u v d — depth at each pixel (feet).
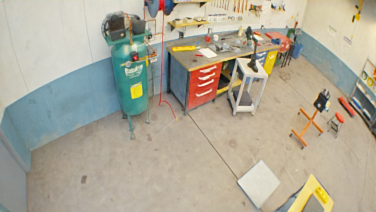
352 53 12.785
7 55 4.025
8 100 4.926
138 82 7.579
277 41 12.289
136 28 6.357
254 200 7.034
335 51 15.093
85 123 9.090
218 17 10.299
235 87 11.990
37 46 5.085
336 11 12.884
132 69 6.999
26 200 5.176
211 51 9.716
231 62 12.921
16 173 5.060
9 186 4.047
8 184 4.013
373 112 11.420
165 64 10.398
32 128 6.684
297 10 15.960
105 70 8.196
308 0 15.942
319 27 16.103
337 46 14.583
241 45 10.999
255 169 8.146
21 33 4.168
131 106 8.194
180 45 9.913
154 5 6.681
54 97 6.944
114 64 6.895
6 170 4.184
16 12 3.491
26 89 5.561
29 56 4.990
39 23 4.634
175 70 9.965
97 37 6.952
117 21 5.926
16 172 5.089
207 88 10.059
